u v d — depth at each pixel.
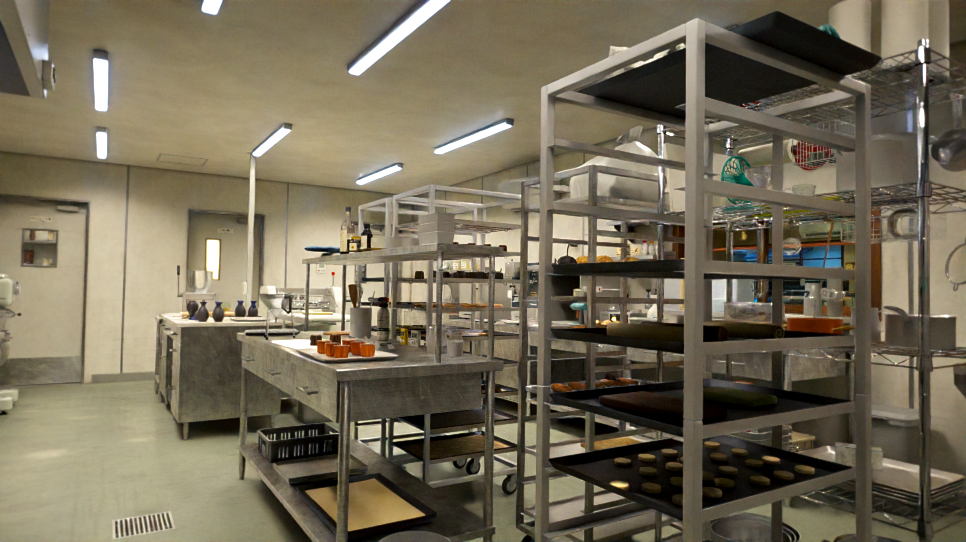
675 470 1.417
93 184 6.788
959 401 3.171
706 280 1.771
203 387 4.422
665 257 4.697
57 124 5.232
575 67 3.685
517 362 3.367
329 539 2.214
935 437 3.256
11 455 3.901
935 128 3.302
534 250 6.347
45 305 6.636
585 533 2.187
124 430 4.618
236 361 4.546
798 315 3.766
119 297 6.903
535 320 5.410
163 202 7.157
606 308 5.123
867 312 1.401
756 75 1.377
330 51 3.503
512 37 3.264
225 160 6.617
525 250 2.572
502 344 5.565
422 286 8.547
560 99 1.496
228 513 2.976
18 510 2.966
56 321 6.687
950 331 1.728
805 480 1.307
